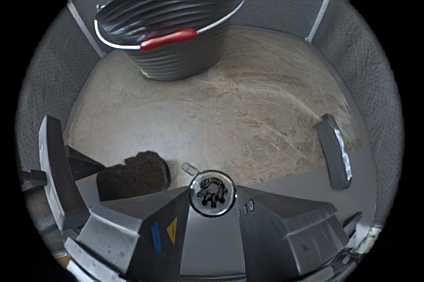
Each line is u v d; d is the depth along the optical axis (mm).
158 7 89
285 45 345
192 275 129
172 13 105
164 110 246
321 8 172
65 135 252
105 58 404
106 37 335
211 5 112
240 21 398
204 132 224
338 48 239
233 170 199
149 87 274
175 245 50
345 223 123
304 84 264
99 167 158
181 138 222
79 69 293
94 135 237
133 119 243
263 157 203
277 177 189
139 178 153
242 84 262
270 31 397
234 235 160
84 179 196
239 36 357
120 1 57
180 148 216
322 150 198
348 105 241
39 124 125
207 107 242
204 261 143
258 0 274
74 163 101
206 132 224
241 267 133
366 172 155
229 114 235
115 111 257
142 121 240
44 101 135
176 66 222
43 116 141
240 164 201
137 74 301
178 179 197
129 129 235
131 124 239
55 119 60
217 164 203
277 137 214
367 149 179
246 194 71
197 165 204
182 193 79
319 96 250
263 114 232
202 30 140
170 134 226
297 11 265
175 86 268
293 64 297
